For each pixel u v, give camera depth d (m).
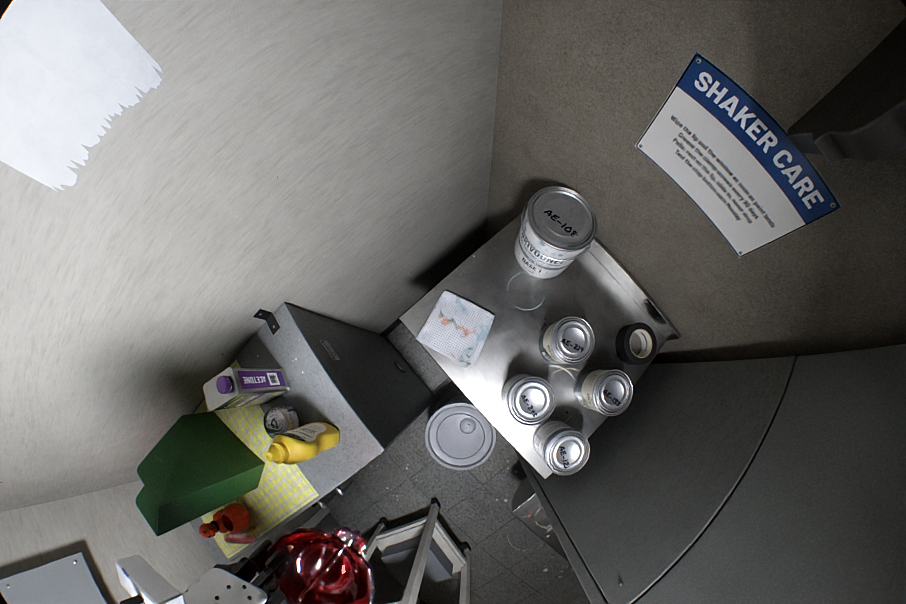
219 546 0.434
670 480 0.322
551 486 0.610
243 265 0.417
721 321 0.427
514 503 0.822
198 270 0.334
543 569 1.093
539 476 0.704
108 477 0.298
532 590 1.055
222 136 0.227
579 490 0.508
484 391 0.636
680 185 0.343
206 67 0.146
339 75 0.282
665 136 0.304
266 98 0.235
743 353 0.401
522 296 0.683
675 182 0.349
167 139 0.168
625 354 0.592
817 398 0.155
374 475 1.295
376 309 1.093
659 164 0.353
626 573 0.230
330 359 0.622
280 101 0.253
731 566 0.121
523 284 0.690
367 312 1.048
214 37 0.126
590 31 0.256
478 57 0.404
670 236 0.439
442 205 0.824
